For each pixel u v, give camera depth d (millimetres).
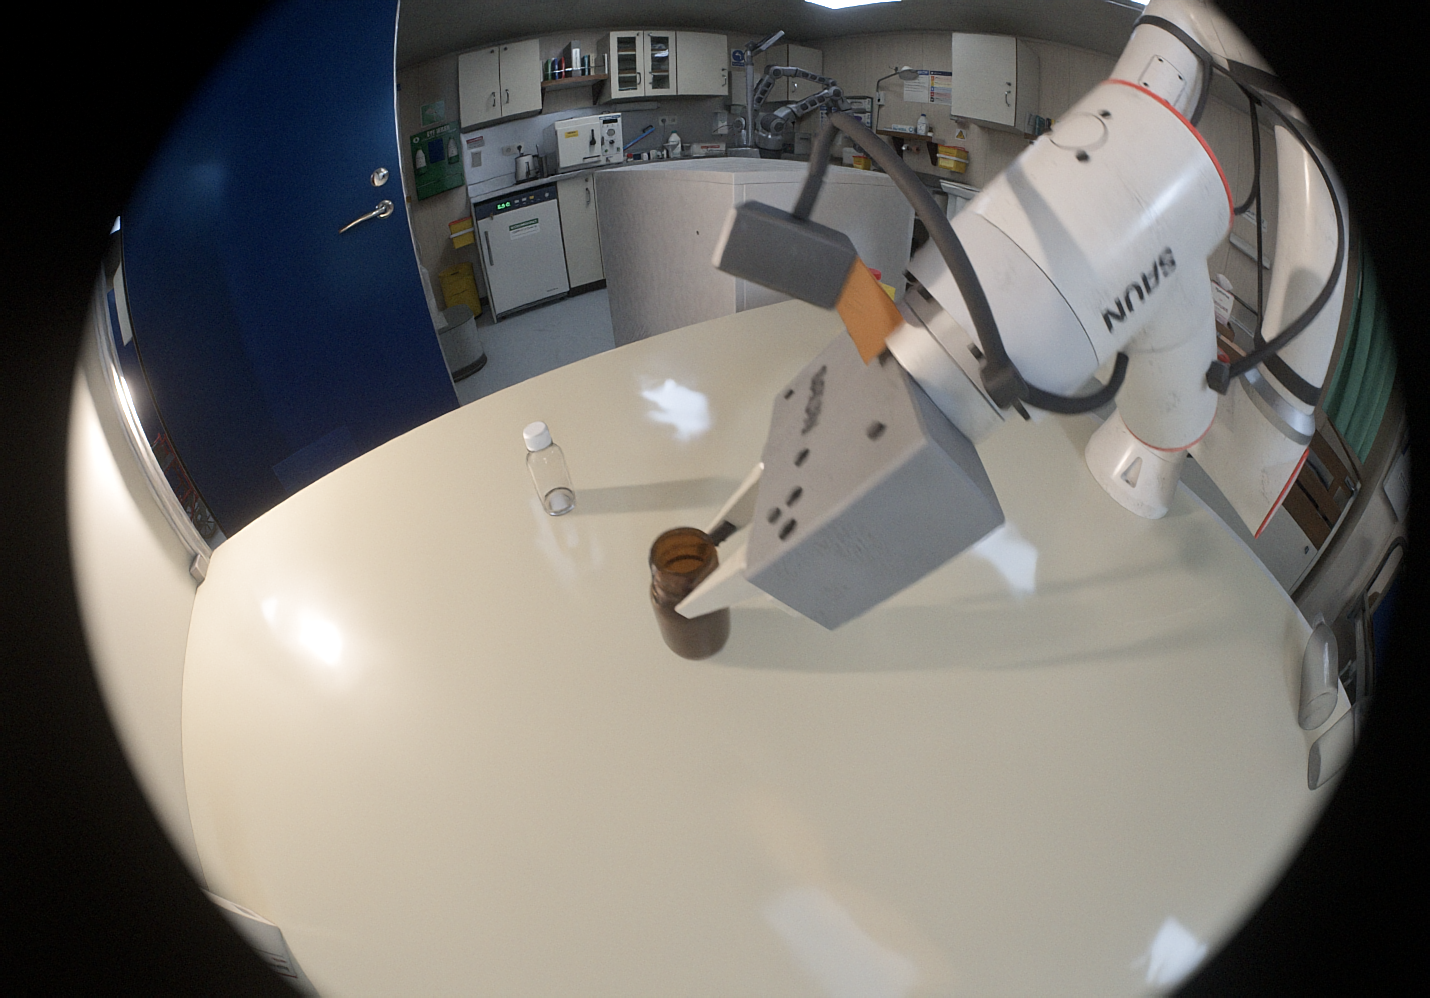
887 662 285
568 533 374
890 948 136
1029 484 413
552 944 134
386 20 333
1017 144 1918
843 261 128
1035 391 116
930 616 309
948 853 179
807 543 139
